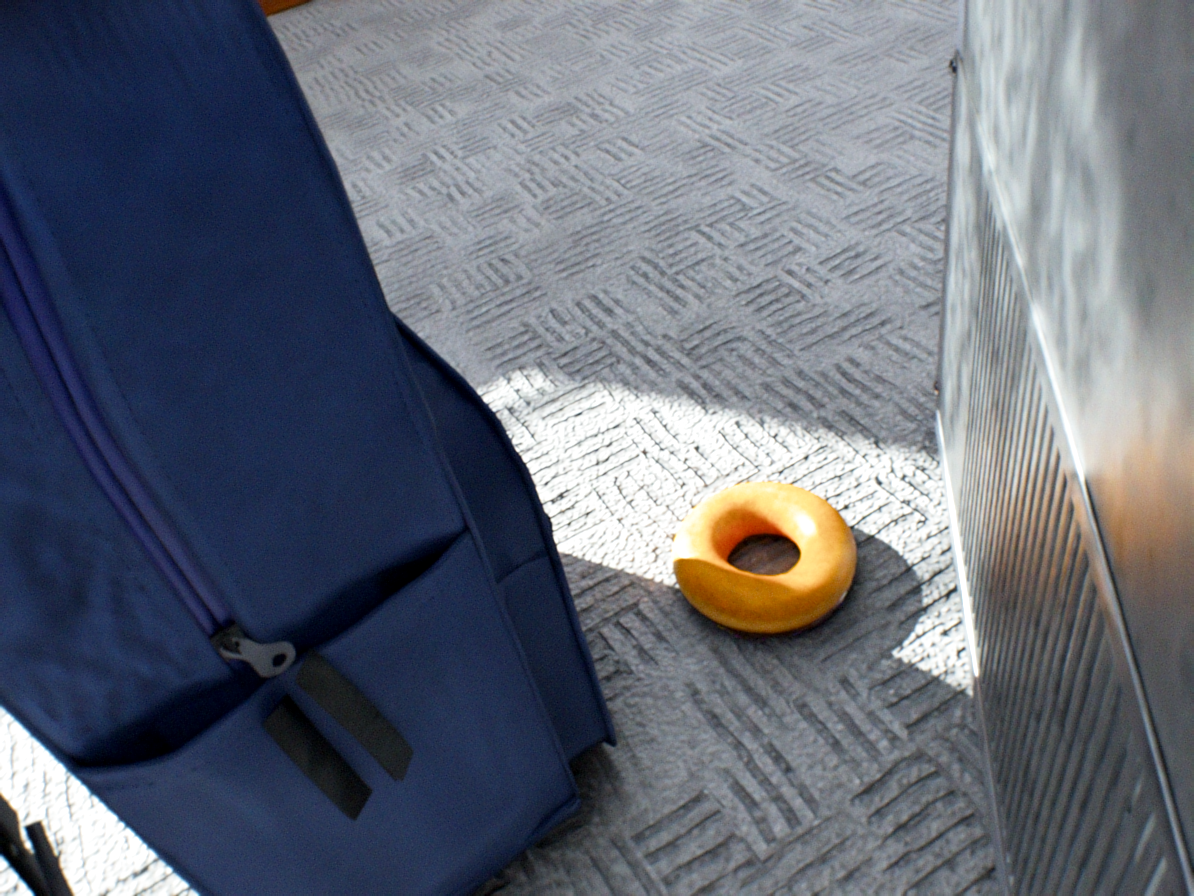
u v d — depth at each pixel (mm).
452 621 351
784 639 548
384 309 278
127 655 283
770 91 1061
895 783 476
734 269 823
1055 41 280
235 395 267
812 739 501
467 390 375
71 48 221
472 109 1167
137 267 235
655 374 740
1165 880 200
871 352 714
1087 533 257
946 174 875
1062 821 299
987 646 438
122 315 238
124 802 304
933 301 745
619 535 627
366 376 286
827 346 728
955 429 527
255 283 255
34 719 274
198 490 273
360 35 1445
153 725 308
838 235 833
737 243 852
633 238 888
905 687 513
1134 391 219
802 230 849
